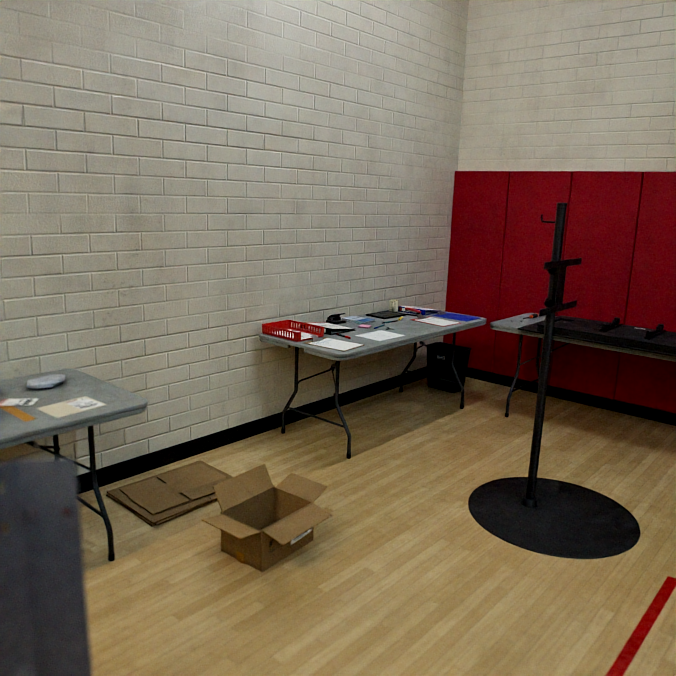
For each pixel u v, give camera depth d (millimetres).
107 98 3181
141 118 3343
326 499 3476
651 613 2554
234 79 3752
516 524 3245
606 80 4818
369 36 4584
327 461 3983
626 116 4762
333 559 2894
